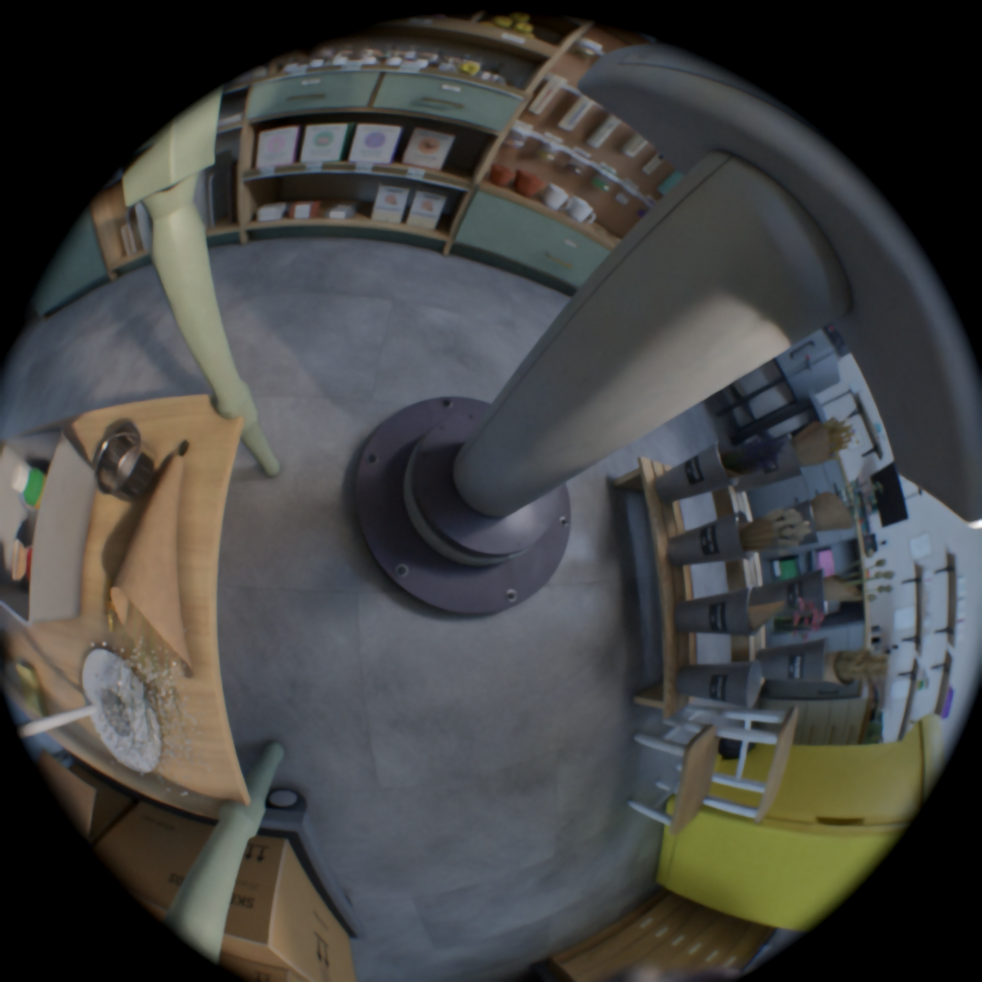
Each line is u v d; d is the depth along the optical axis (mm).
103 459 155
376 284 768
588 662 737
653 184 630
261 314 577
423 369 752
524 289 1083
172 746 121
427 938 262
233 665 408
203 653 228
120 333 294
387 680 537
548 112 336
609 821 626
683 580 787
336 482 593
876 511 760
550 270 1032
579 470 374
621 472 975
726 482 611
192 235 66
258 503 509
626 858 598
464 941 285
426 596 571
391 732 507
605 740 698
